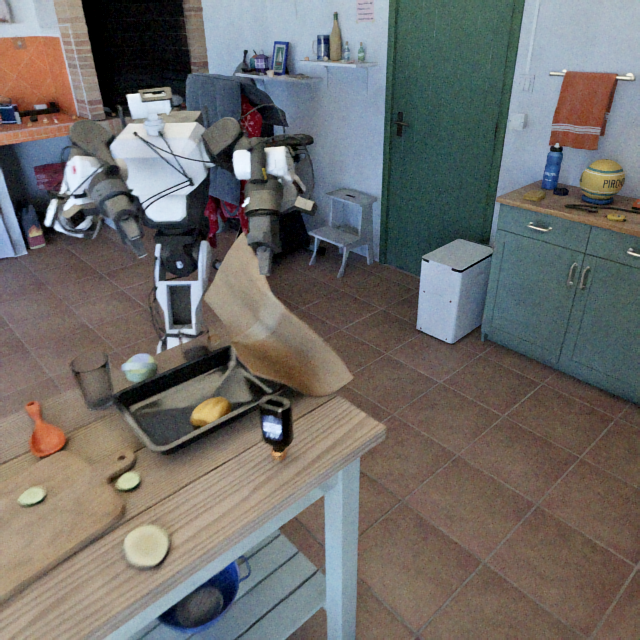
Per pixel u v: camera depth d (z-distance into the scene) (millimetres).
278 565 1574
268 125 4368
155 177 1572
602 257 2344
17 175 4703
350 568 1355
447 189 3333
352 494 1225
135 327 3246
